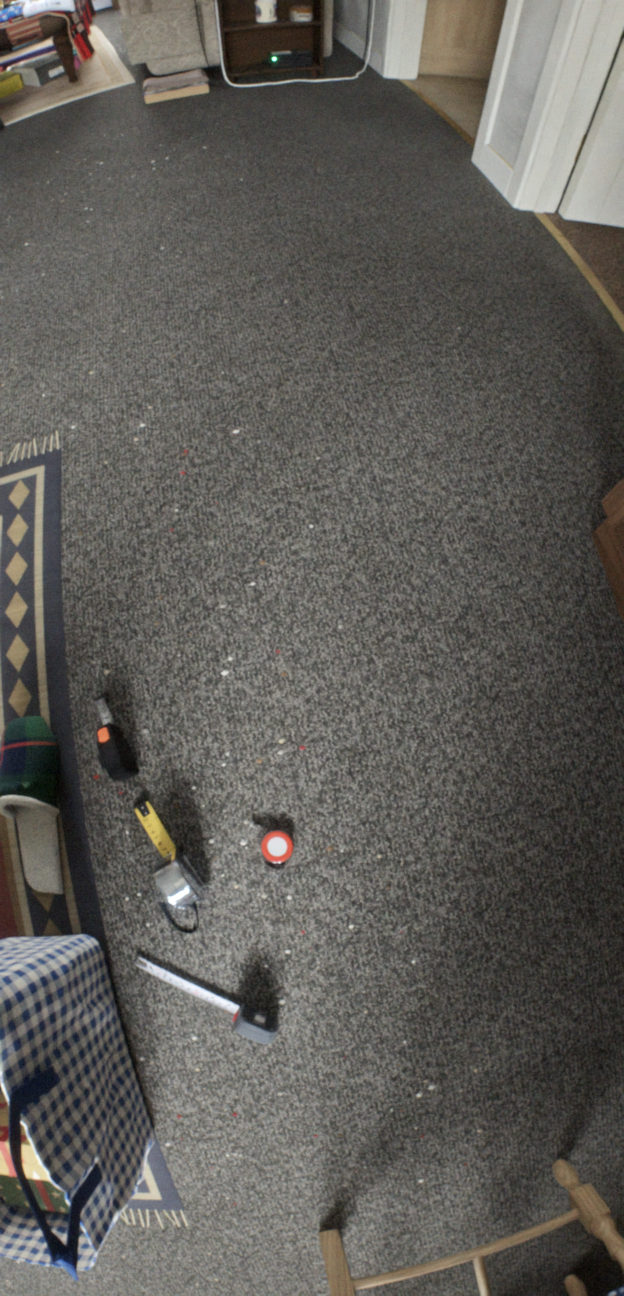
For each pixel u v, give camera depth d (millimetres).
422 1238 569
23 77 1389
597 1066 643
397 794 744
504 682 780
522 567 820
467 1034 664
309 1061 656
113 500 843
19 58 1461
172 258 990
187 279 970
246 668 782
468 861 723
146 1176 595
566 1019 665
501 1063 651
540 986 679
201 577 813
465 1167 606
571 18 491
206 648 789
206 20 1055
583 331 950
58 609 798
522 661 787
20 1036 423
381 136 1154
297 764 753
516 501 847
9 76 1342
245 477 852
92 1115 475
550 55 615
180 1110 632
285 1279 545
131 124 1207
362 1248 565
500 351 925
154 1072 647
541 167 919
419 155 1124
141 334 931
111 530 831
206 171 1093
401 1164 611
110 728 715
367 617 800
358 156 1113
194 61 1238
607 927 696
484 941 697
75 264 997
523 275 988
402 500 844
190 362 910
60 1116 423
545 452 871
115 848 724
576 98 693
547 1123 621
